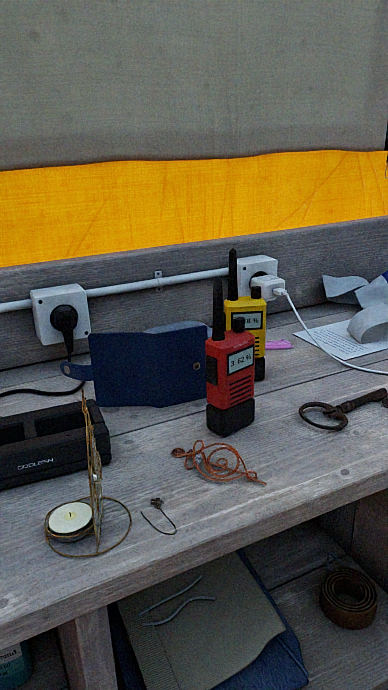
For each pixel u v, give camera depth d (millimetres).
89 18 738
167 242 920
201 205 924
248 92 882
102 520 465
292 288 950
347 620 775
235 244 863
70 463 524
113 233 870
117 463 543
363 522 863
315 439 573
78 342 799
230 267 652
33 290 732
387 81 999
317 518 987
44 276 740
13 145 750
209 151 886
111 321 811
